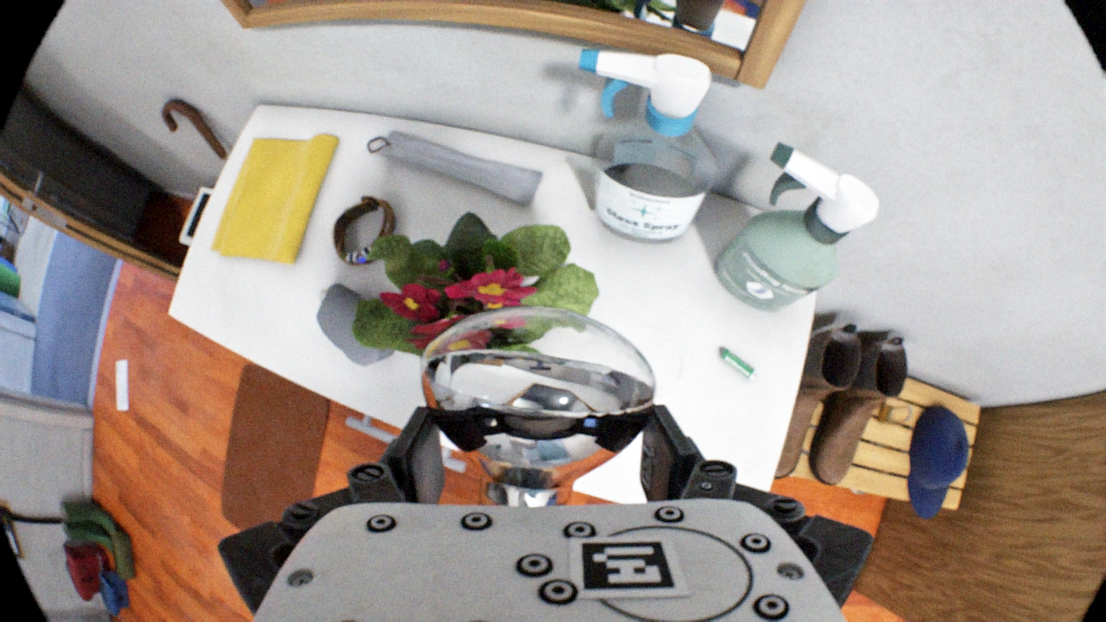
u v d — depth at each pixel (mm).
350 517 85
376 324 366
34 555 551
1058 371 468
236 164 540
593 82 381
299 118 545
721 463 124
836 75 263
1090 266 225
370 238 506
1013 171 229
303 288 500
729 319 475
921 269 459
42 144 667
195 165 994
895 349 691
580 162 511
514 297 334
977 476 809
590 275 358
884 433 822
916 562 922
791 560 70
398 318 374
